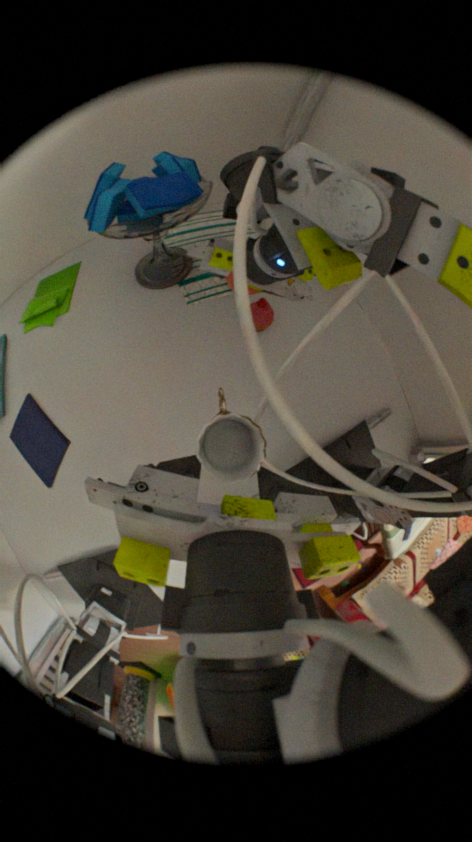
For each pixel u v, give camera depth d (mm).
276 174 70
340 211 68
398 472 253
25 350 301
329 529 124
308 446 86
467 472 114
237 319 422
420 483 191
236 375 407
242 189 105
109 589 257
